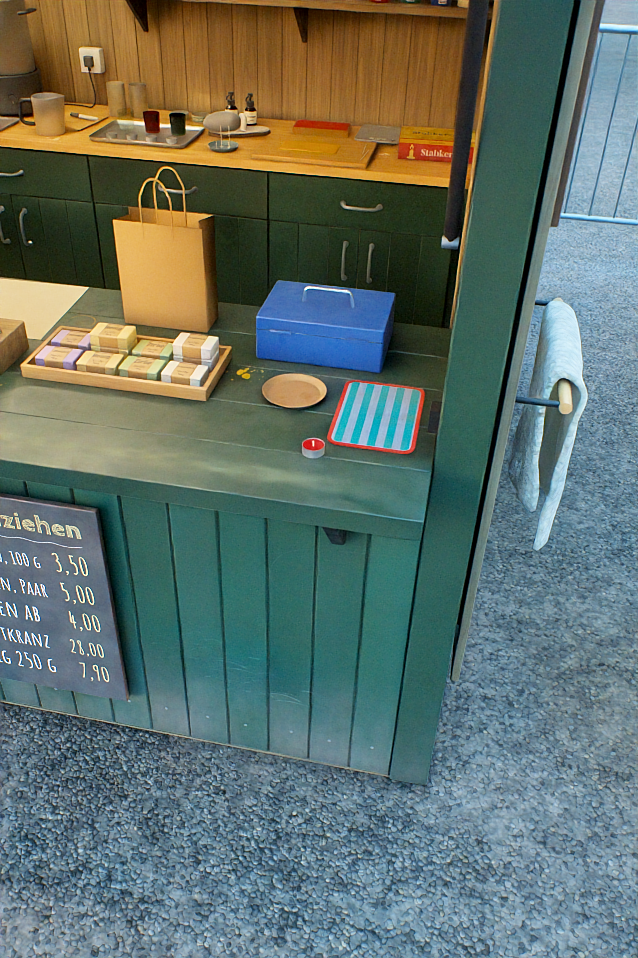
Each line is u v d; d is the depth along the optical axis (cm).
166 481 131.5
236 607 168.4
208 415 147.3
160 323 173.4
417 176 275.4
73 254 320.4
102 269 322.4
